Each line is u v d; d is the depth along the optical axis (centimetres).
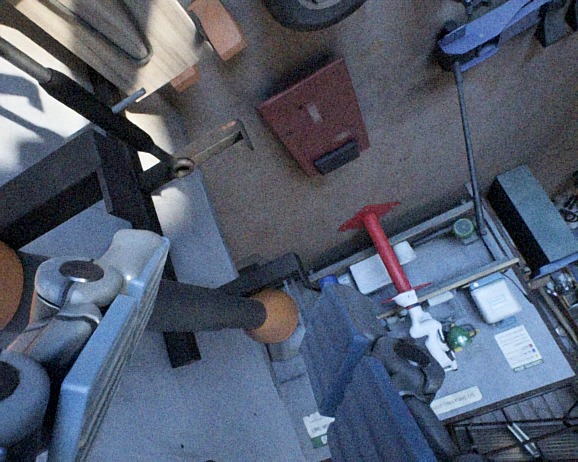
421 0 174.0
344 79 187.5
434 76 229.4
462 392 448.0
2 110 78.9
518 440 940.4
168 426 81.1
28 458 5.1
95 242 86.4
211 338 113.3
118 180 34.6
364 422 7.6
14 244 39.0
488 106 287.2
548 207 425.3
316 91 188.2
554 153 447.9
